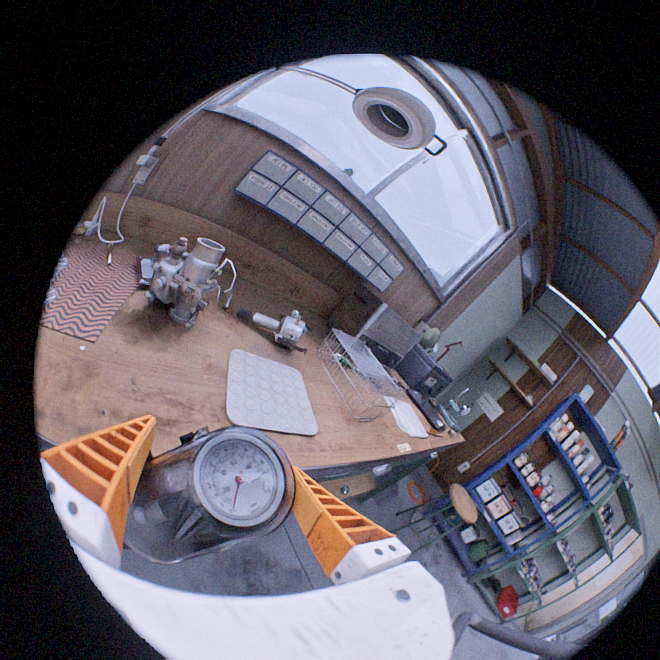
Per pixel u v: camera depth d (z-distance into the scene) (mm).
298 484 107
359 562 63
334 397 438
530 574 938
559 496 1270
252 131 157
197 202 263
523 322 1819
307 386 395
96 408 70
